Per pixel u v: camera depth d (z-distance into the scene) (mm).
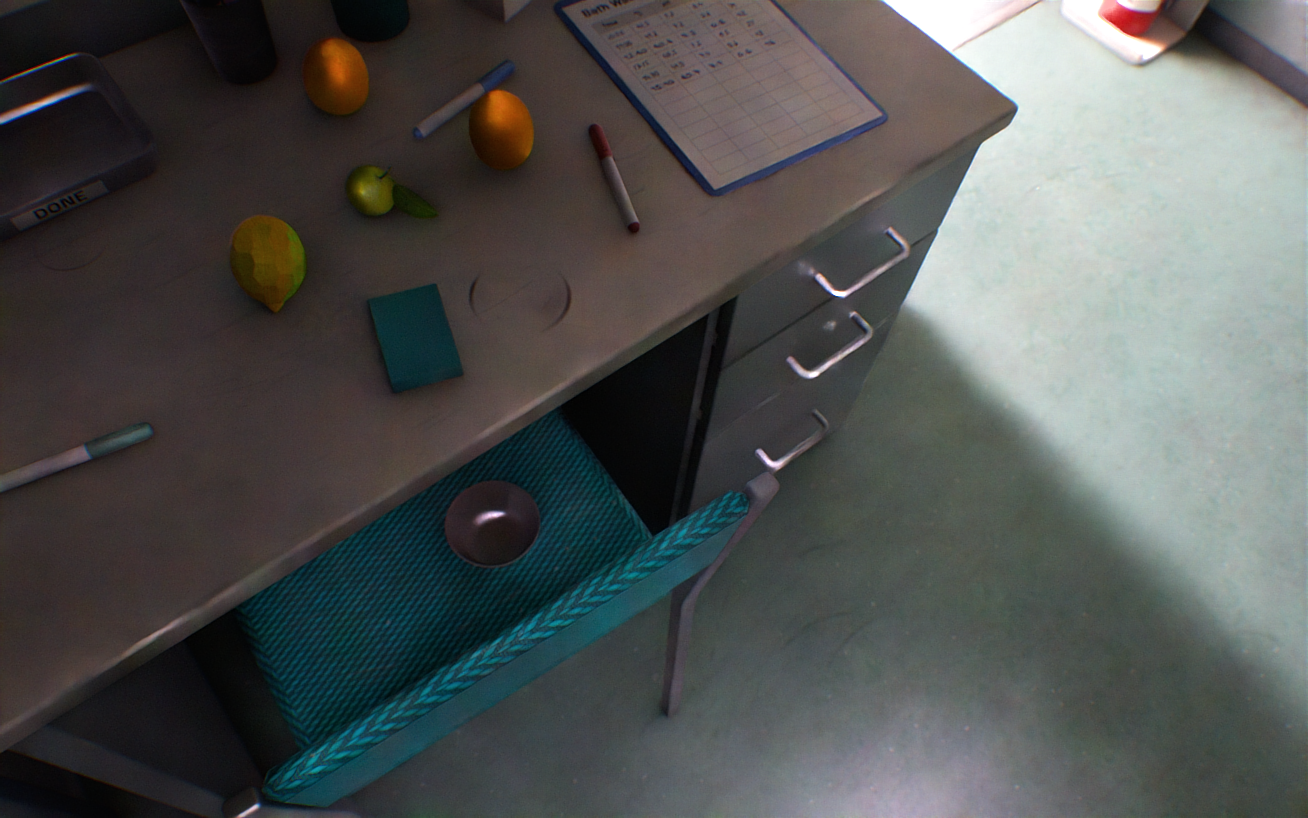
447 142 927
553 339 823
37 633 675
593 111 959
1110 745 1410
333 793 669
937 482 1606
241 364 792
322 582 994
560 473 1072
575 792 1333
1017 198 1932
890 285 1195
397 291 837
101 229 850
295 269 793
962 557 1542
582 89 973
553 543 1031
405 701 605
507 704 1385
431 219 879
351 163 906
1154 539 1579
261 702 1365
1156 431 1682
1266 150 2044
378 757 650
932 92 1002
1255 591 1544
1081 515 1592
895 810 1347
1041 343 1760
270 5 1006
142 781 888
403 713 603
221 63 921
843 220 922
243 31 892
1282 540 1592
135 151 892
